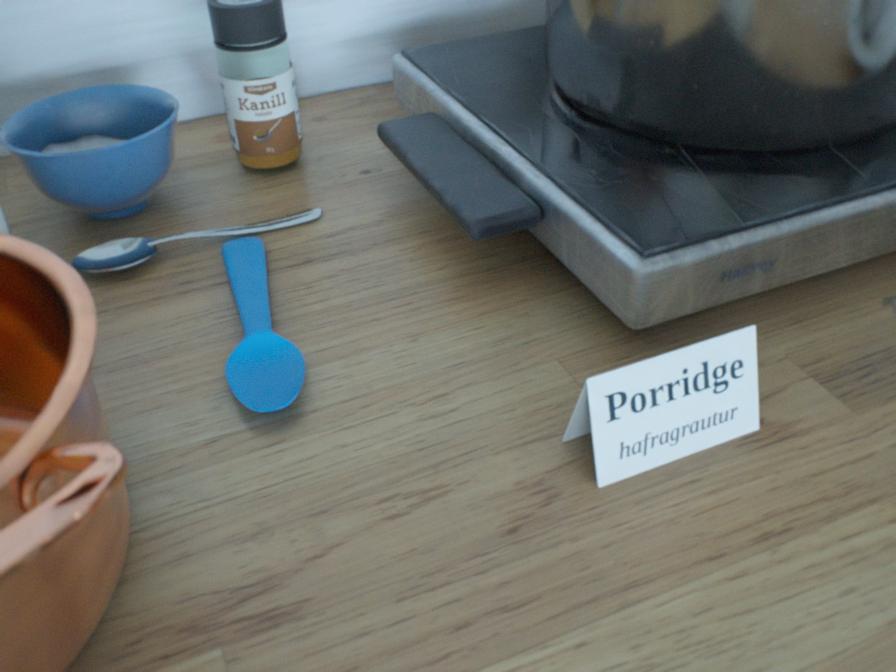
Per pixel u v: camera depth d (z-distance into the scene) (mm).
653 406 330
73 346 263
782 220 391
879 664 268
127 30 584
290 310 432
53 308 309
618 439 328
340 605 293
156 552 314
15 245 312
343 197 525
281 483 339
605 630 282
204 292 448
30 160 465
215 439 360
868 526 312
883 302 293
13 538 186
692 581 296
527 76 534
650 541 310
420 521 321
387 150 575
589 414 341
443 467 343
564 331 411
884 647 273
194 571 306
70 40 573
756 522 315
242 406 376
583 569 301
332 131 603
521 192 443
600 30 440
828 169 423
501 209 429
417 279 451
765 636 278
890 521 313
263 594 298
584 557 305
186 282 456
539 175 436
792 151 440
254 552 312
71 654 271
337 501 330
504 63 553
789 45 400
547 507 324
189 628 288
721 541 309
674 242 374
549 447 350
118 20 578
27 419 367
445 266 459
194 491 337
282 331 419
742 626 281
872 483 328
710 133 433
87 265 463
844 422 355
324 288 447
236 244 473
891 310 415
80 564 268
